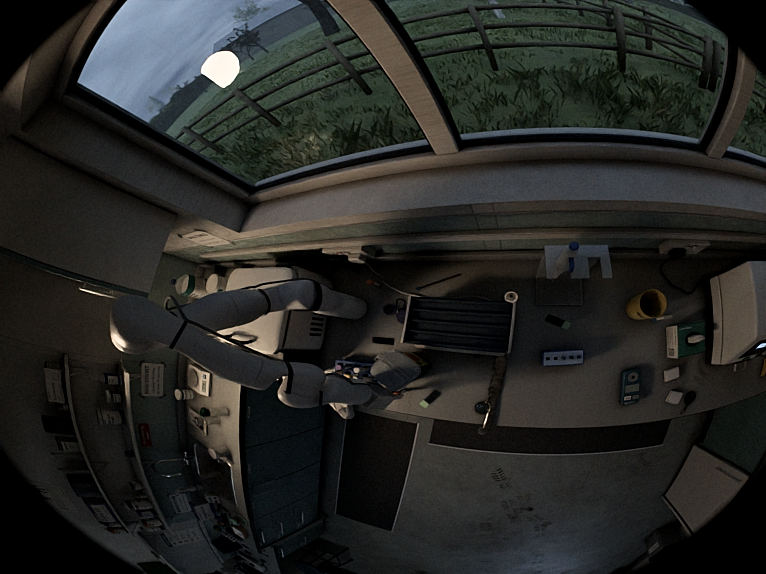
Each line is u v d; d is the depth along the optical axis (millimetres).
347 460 1541
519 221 544
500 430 1269
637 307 493
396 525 1141
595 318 609
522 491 999
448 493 1177
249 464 971
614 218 441
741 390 227
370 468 1454
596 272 647
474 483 1156
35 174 203
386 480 1371
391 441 1495
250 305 499
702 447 434
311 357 862
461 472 1229
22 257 213
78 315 727
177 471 920
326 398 458
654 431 799
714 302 384
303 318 836
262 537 704
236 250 1008
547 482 967
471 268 817
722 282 352
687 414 337
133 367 971
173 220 646
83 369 678
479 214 537
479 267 807
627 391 468
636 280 581
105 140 345
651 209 367
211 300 440
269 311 617
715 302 379
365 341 876
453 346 647
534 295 709
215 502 808
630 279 591
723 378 305
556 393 581
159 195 541
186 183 613
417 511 1167
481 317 653
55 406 380
